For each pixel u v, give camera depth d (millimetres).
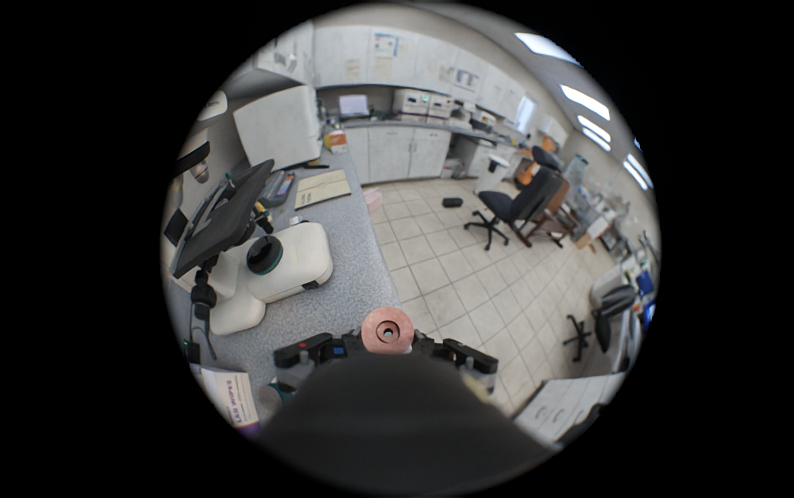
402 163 1808
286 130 341
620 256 2003
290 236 226
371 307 231
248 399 75
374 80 986
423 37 610
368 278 261
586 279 1537
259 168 135
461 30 576
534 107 1898
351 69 792
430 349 84
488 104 1543
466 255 1477
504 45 658
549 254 1709
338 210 354
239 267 181
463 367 75
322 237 251
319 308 214
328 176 441
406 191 2011
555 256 1710
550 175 709
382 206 1757
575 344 913
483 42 725
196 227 59
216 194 93
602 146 1667
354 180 448
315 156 491
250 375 109
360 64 775
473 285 1282
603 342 514
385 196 1884
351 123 1171
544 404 455
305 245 221
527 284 1355
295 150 422
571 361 799
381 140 1443
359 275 262
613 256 2217
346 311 220
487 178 1920
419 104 1236
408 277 1256
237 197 95
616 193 1834
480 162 2244
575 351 861
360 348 77
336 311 217
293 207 345
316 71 658
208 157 168
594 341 877
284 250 208
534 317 1127
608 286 976
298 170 479
